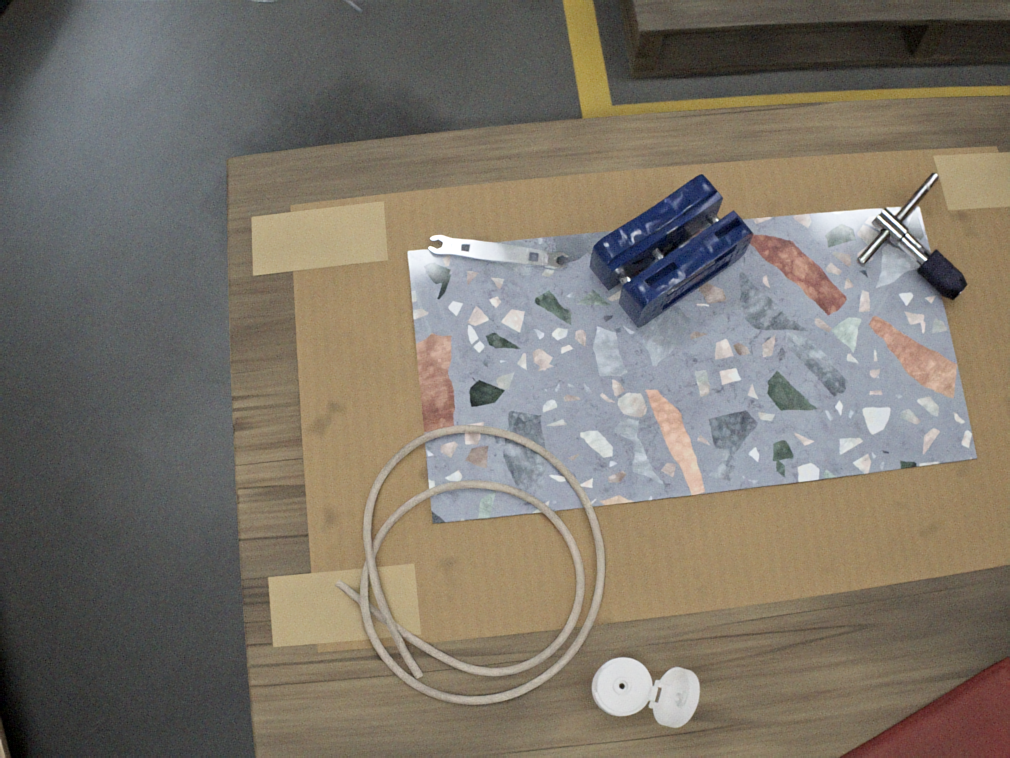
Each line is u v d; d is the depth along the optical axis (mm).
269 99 1879
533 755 748
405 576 784
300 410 820
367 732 754
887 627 768
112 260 1798
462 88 1878
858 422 808
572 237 854
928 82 1876
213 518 1671
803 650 765
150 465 1696
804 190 866
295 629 774
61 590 1641
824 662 762
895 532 786
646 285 790
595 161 876
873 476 799
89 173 1847
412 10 1927
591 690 760
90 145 1863
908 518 789
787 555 783
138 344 1754
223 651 1613
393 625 763
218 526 1668
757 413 812
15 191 1841
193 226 1812
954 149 876
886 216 832
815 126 884
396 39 1910
